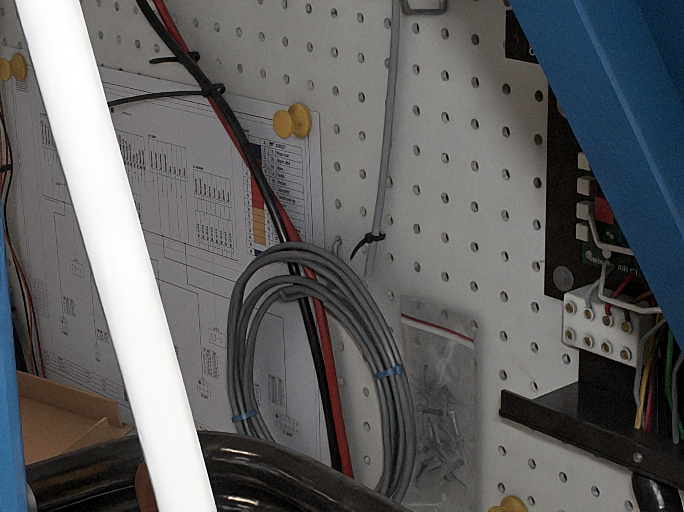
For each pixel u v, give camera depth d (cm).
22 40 135.7
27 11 24.7
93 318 136.4
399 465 104.8
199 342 124.7
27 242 142.5
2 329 28.4
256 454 70.9
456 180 99.2
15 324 148.1
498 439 101.5
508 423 100.5
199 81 113.8
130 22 122.7
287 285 114.6
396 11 98.8
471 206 98.8
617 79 45.6
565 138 91.1
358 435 112.4
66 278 138.5
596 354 92.9
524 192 95.0
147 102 123.0
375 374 103.2
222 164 117.4
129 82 124.3
